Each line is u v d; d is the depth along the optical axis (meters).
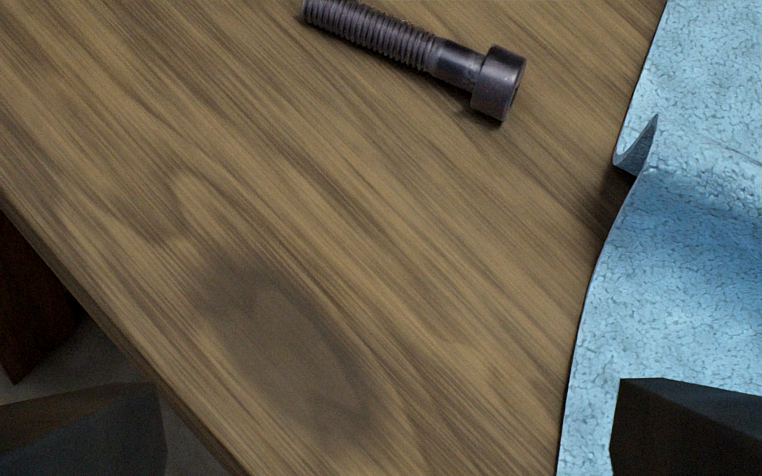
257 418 0.197
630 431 0.119
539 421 0.203
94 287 0.203
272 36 0.228
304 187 0.215
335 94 0.224
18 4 0.224
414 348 0.205
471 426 0.201
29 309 1.009
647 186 0.191
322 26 0.228
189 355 0.200
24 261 0.938
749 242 0.193
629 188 0.223
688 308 0.211
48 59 0.220
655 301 0.211
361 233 0.213
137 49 0.223
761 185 0.183
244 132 0.219
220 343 0.202
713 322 0.211
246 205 0.213
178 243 0.208
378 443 0.198
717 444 0.086
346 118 0.222
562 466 0.197
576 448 0.198
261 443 0.195
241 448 0.195
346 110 0.223
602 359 0.205
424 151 0.221
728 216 0.189
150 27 0.225
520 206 0.219
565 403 0.204
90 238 0.207
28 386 1.100
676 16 0.239
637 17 0.240
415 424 0.200
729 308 0.209
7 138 0.212
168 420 1.104
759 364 0.206
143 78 0.221
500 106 0.217
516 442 0.201
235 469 0.200
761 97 0.233
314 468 0.195
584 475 0.196
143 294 0.203
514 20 0.236
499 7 0.237
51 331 1.083
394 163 0.220
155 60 0.223
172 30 0.226
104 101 0.218
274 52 0.226
